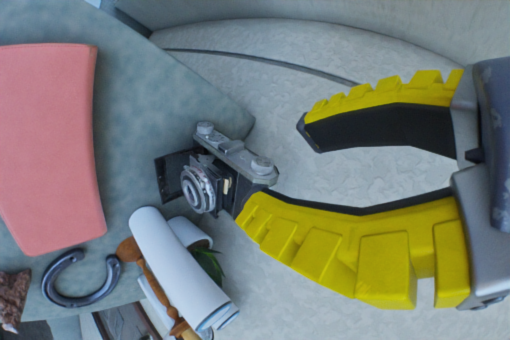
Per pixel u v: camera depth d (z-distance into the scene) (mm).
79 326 1077
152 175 203
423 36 166
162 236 183
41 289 113
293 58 295
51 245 109
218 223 312
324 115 79
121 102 137
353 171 223
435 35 148
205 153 231
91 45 82
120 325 520
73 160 109
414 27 164
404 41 201
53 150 92
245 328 253
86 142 114
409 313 150
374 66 224
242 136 294
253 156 191
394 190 194
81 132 107
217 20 443
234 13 376
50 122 82
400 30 187
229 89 354
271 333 231
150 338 387
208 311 131
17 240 76
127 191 185
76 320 1033
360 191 215
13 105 53
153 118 171
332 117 74
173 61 154
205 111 217
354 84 244
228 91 355
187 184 174
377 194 204
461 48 130
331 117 75
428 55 181
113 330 573
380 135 63
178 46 523
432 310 135
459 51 136
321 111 82
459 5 84
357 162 223
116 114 139
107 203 169
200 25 486
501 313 69
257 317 248
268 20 343
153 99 161
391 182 198
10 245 77
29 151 75
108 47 103
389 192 197
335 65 255
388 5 161
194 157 184
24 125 66
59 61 69
